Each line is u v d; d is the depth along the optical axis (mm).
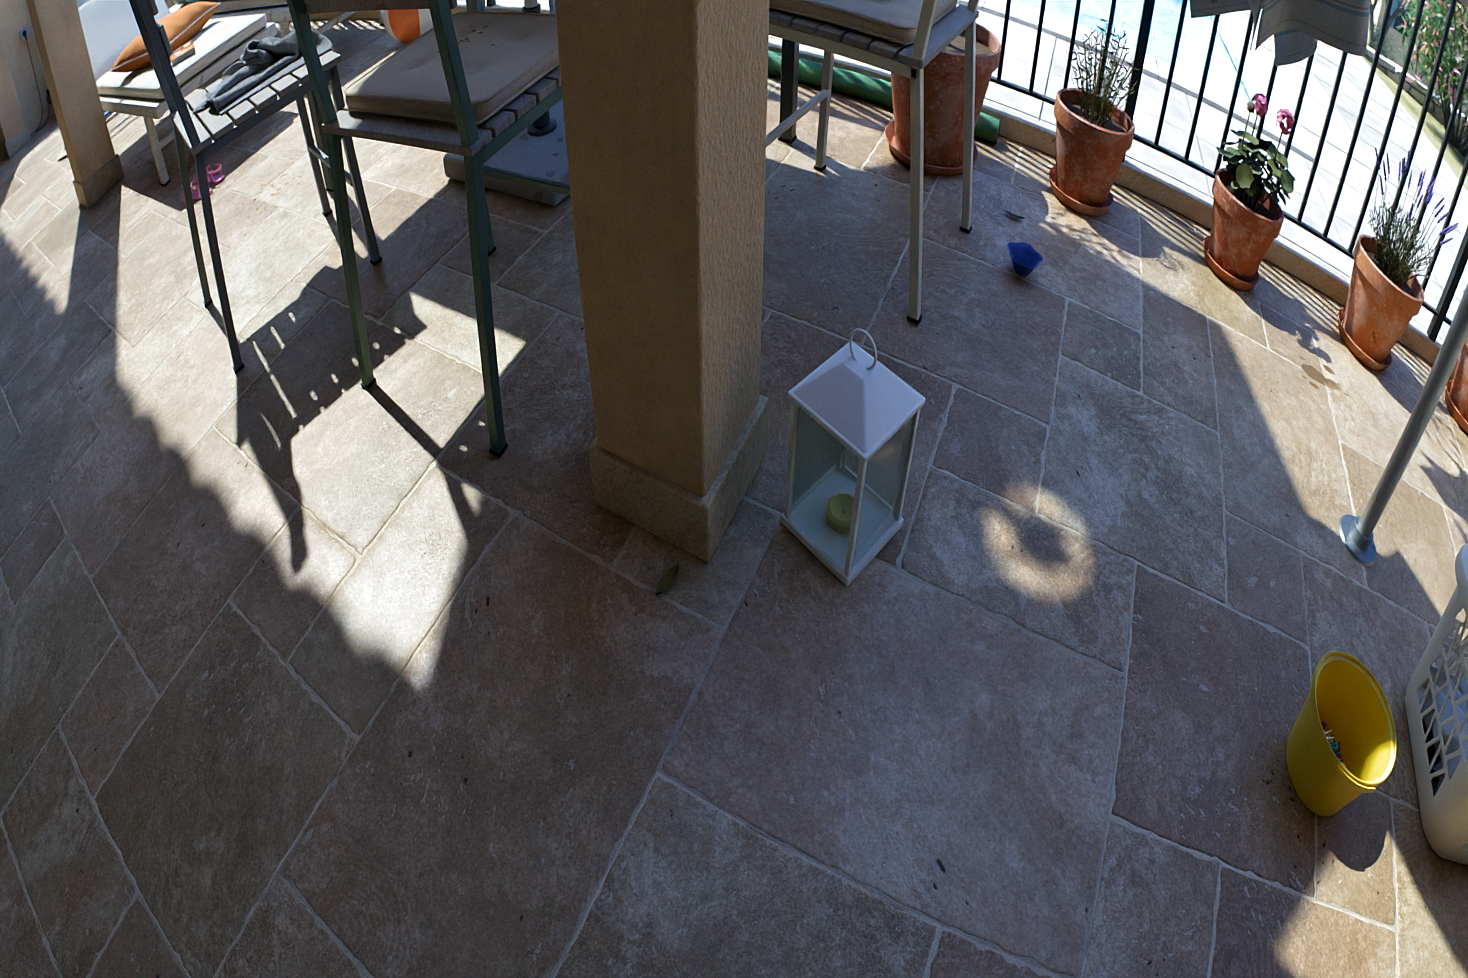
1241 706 975
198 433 1332
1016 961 788
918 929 823
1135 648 1055
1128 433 1351
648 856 883
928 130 1884
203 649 1014
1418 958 659
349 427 1338
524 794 925
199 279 1723
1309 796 841
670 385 1012
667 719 1000
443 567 1144
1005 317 1563
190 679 976
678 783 945
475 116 1037
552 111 2045
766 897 853
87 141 2098
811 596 1125
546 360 1451
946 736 982
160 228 1961
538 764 952
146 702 938
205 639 1026
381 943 781
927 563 1162
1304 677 994
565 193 1476
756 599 1122
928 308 1570
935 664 1052
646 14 732
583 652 1061
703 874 871
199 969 707
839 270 1647
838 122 2139
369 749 944
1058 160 1883
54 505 1191
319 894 807
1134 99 1873
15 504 1185
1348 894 755
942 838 894
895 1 1336
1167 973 748
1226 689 997
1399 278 1421
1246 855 827
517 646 1062
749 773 954
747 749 975
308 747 934
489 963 785
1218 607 1094
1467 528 1186
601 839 894
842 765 961
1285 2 680
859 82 2216
